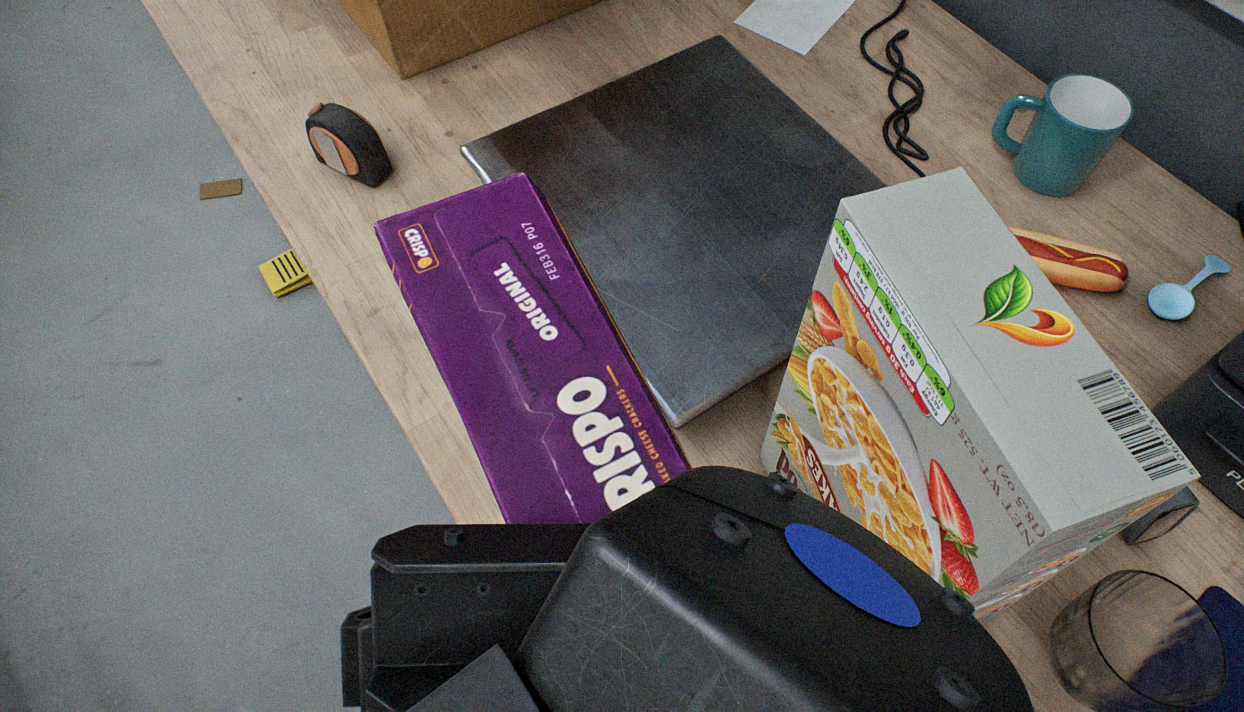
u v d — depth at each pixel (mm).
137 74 2169
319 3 969
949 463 383
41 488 1557
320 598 1467
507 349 287
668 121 814
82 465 1583
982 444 352
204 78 890
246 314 1784
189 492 1563
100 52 2205
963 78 955
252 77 895
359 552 1514
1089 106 840
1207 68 836
